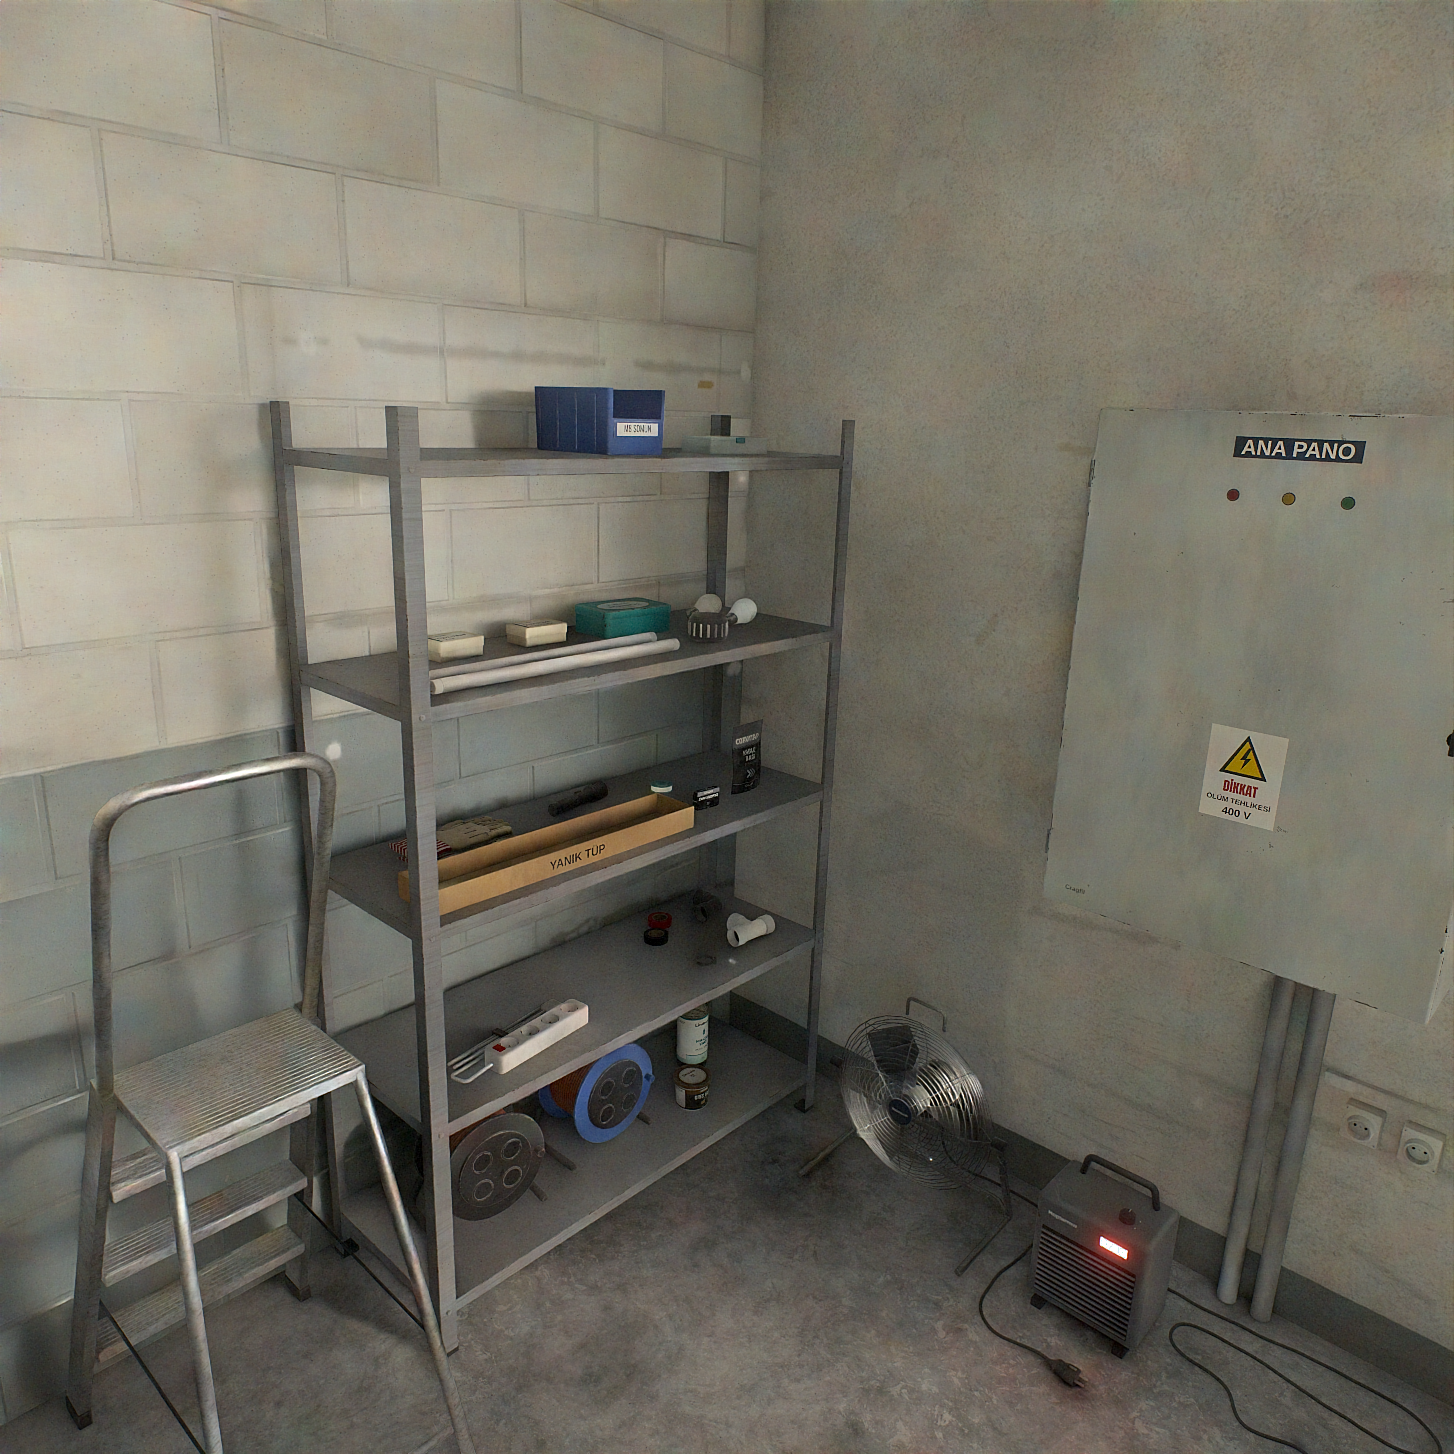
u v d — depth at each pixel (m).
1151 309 2.147
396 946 2.402
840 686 2.838
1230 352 2.064
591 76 2.308
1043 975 2.580
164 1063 1.748
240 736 2.050
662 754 2.897
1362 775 1.829
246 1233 2.275
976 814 2.626
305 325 1.978
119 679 1.871
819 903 2.797
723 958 2.692
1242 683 1.934
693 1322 2.266
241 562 1.982
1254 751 1.940
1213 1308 2.348
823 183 2.604
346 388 2.057
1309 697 1.863
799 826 3.022
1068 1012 2.552
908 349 2.528
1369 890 1.853
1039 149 2.241
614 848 2.266
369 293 2.055
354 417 2.084
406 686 1.793
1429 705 1.745
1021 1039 2.653
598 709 2.697
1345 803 1.854
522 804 2.538
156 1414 2.021
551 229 2.314
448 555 2.297
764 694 3.023
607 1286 2.351
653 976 2.595
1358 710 1.816
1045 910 2.545
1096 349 2.234
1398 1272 2.154
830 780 2.719
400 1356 2.161
